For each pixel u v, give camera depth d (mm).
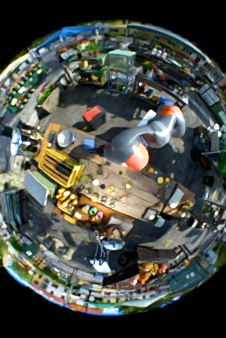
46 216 1905
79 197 1059
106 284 788
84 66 1101
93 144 956
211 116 1670
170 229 1831
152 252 1300
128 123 1798
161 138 320
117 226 874
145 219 973
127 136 289
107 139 1817
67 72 1279
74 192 1058
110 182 971
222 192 1730
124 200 929
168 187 958
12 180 1122
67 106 1818
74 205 1064
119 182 969
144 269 885
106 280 960
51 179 1230
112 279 907
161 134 314
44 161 817
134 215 975
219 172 1647
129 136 287
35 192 888
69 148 974
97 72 1130
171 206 996
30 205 1910
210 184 1499
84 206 989
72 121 1824
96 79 1583
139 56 1551
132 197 970
